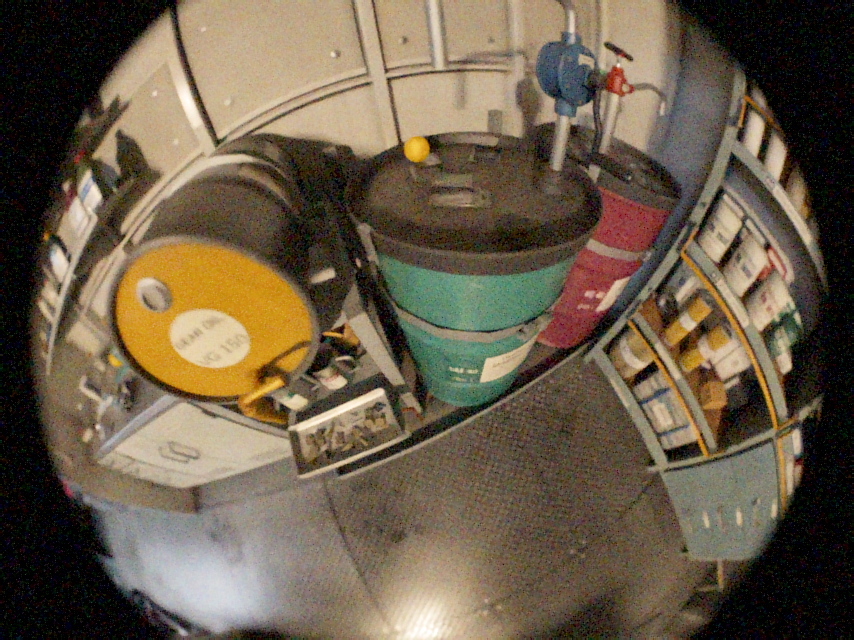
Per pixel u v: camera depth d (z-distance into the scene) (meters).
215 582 0.559
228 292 0.244
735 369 0.416
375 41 0.379
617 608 0.400
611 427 0.967
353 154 0.707
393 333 1.393
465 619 0.584
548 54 0.226
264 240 0.254
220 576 0.603
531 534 0.786
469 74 0.594
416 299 0.507
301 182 0.619
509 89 0.653
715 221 0.311
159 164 0.317
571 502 0.827
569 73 0.229
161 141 0.272
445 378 0.855
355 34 0.357
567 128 0.348
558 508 0.827
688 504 0.472
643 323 0.714
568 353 1.204
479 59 0.528
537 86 0.679
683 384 0.563
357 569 0.762
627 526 0.676
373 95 0.548
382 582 0.725
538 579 0.652
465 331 0.536
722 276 0.330
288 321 0.333
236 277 0.237
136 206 0.332
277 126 0.507
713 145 0.279
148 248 0.129
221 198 0.227
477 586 0.684
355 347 0.835
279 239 0.291
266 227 0.272
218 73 0.250
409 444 1.073
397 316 0.686
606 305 0.896
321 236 0.534
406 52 0.458
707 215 0.455
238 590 0.578
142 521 0.610
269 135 0.516
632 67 0.384
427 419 1.127
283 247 0.293
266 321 0.311
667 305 0.731
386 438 0.659
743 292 0.281
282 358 0.386
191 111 0.269
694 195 0.494
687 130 0.360
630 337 0.843
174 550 0.590
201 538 0.733
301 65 0.375
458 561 0.766
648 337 0.706
